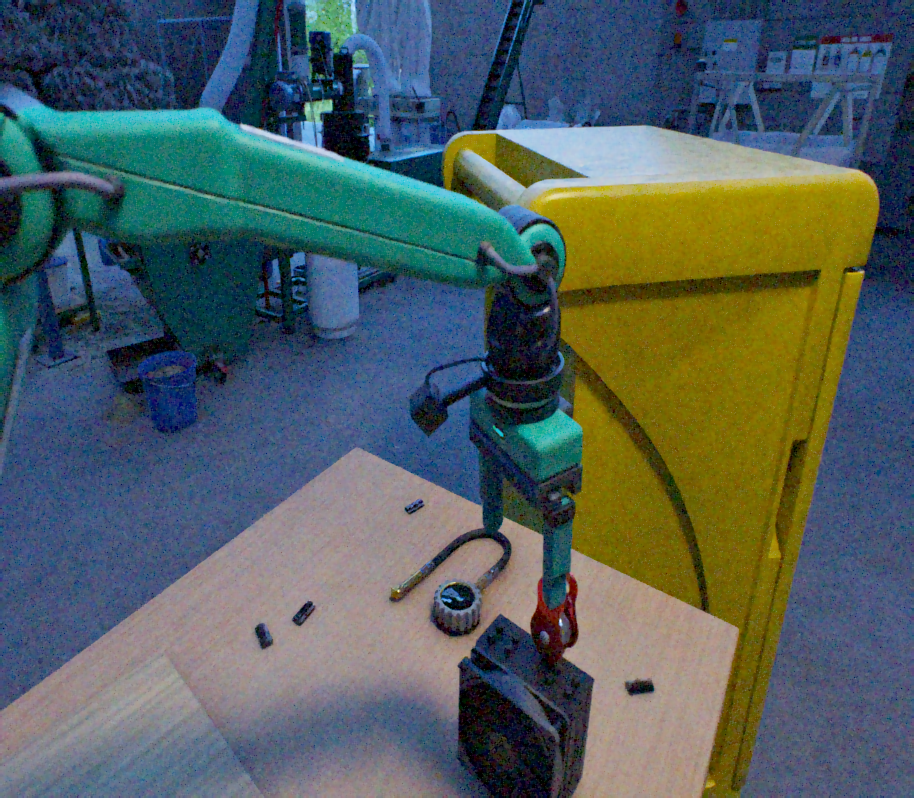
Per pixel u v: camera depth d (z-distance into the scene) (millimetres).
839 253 1051
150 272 3286
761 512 1243
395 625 857
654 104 6572
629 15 8267
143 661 802
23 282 334
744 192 982
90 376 3700
